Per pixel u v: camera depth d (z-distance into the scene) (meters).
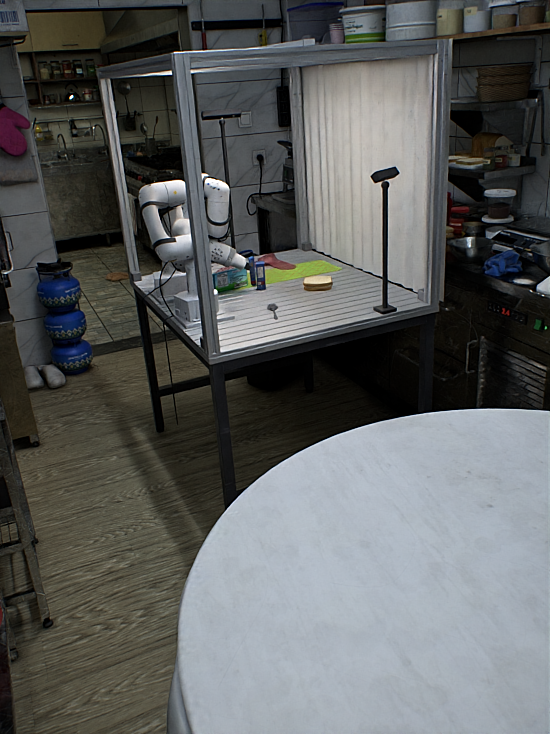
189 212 1.887
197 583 1.109
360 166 2.652
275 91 4.035
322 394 3.460
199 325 2.280
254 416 3.282
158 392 3.115
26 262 3.786
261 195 4.117
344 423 3.160
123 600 2.163
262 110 4.042
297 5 3.845
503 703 0.866
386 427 1.552
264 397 3.470
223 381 2.102
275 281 2.724
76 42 6.527
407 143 2.335
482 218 2.661
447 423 1.551
